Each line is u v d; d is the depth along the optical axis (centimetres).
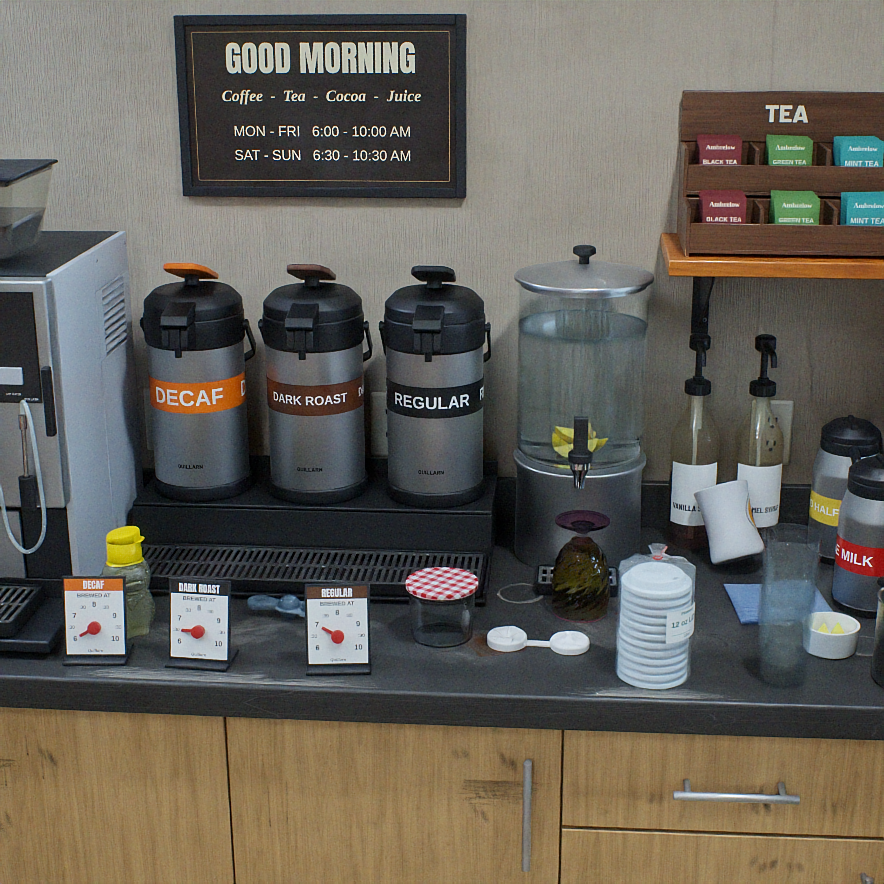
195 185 247.5
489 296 250.1
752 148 231.5
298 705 202.6
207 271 235.1
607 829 207.5
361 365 240.0
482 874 211.0
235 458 243.3
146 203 250.1
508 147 242.1
